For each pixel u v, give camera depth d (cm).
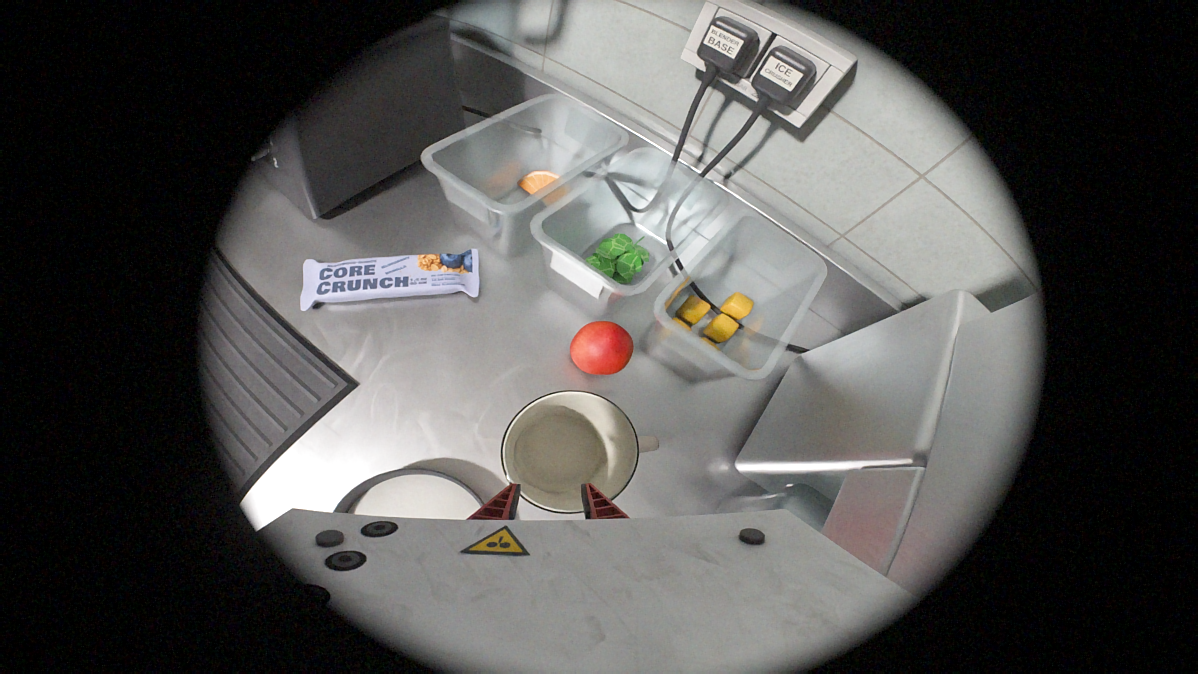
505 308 34.6
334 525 7.5
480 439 29.5
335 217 33.9
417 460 27.7
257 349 26.8
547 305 35.8
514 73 38.9
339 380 27.7
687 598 6.1
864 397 23.4
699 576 6.8
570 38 33.7
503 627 5.1
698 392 36.1
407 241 34.9
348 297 30.1
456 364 31.5
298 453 25.5
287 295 29.8
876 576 6.5
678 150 33.1
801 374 34.2
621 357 30.9
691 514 31.2
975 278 30.7
